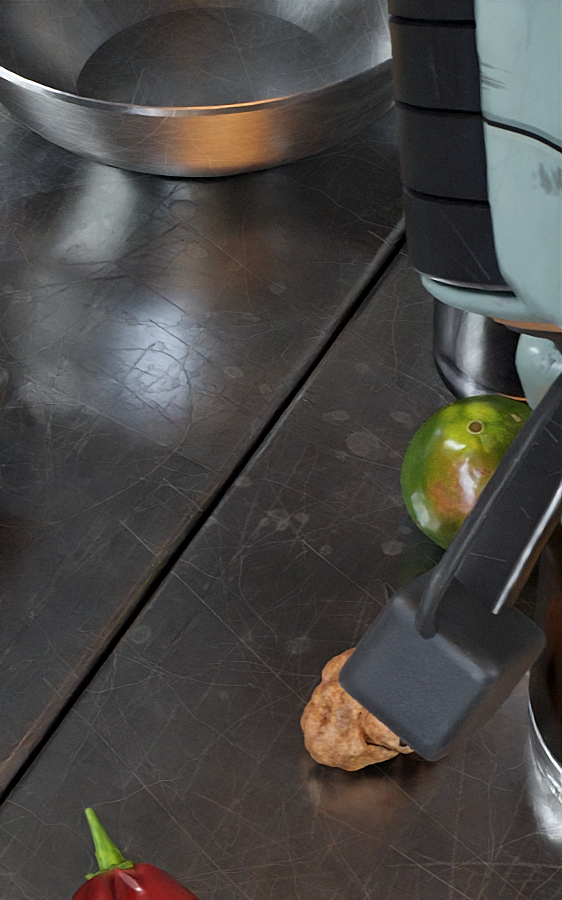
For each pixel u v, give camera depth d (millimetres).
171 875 633
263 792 677
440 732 402
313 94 770
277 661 708
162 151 793
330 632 715
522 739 687
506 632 405
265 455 764
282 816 671
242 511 748
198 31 907
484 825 668
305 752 686
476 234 290
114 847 636
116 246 831
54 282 819
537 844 663
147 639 715
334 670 677
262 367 790
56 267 824
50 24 892
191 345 797
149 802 676
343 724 668
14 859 663
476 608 407
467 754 684
